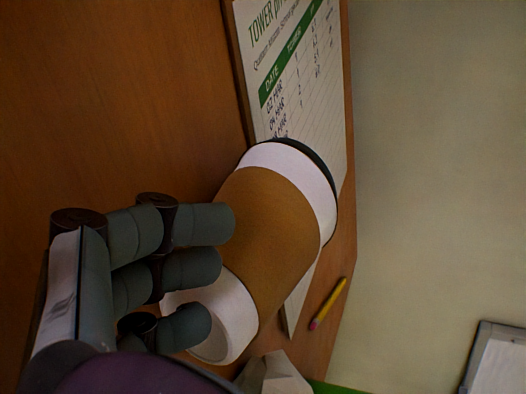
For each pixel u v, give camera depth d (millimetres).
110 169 178
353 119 648
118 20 170
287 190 232
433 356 934
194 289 194
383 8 531
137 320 159
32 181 143
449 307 819
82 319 77
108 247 122
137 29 181
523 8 467
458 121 585
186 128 226
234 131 276
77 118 158
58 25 144
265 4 284
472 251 714
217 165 261
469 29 506
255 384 304
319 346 570
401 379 1039
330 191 251
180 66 214
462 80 548
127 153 186
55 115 148
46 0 138
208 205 156
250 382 308
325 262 540
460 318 827
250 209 220
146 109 194
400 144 643
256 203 223
